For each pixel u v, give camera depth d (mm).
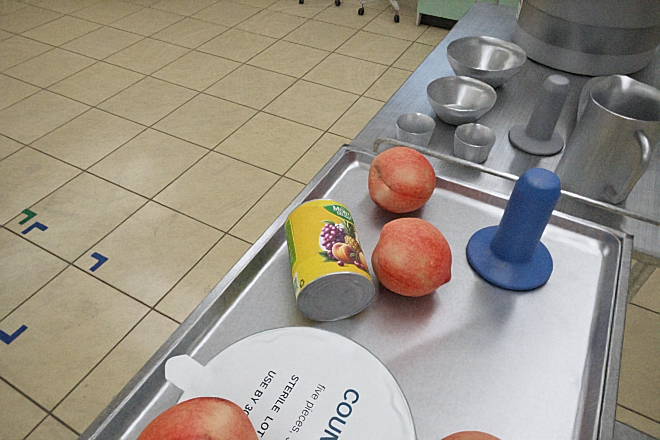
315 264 421
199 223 1910
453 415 395
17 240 1840
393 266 436
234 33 3275
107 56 3012
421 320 462
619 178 658
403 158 523
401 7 3633
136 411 393
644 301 1633
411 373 422
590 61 966
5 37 3222
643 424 1327
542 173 440
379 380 359
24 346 1503
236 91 2688
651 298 1642
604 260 517
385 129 843
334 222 457
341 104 2586
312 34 3264
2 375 1432
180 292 1659
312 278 413
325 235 442
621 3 881
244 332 452
